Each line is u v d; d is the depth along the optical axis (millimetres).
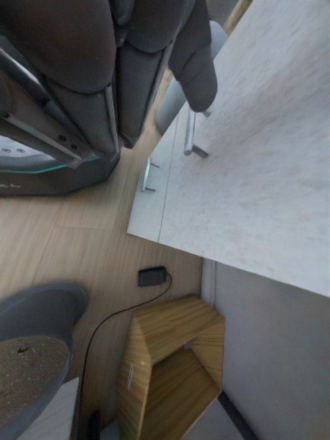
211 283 642
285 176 65
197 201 126
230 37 148
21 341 193
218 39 358
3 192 243
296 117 67
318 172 55
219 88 141
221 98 133
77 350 354
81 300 372
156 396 383
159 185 245
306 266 51
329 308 326
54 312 252
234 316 519
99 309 398
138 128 61
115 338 414
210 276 659
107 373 389
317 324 336
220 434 379
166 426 326
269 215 67
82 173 267
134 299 468
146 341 339
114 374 400
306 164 59
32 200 338
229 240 84
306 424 314
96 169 285
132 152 542
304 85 68
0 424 176
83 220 402
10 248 305
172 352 528
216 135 125
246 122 96
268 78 89
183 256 645
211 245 96
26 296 308
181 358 510
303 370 338
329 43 63
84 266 389
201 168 134
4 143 159
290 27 83
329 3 67
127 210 495
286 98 74
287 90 75
